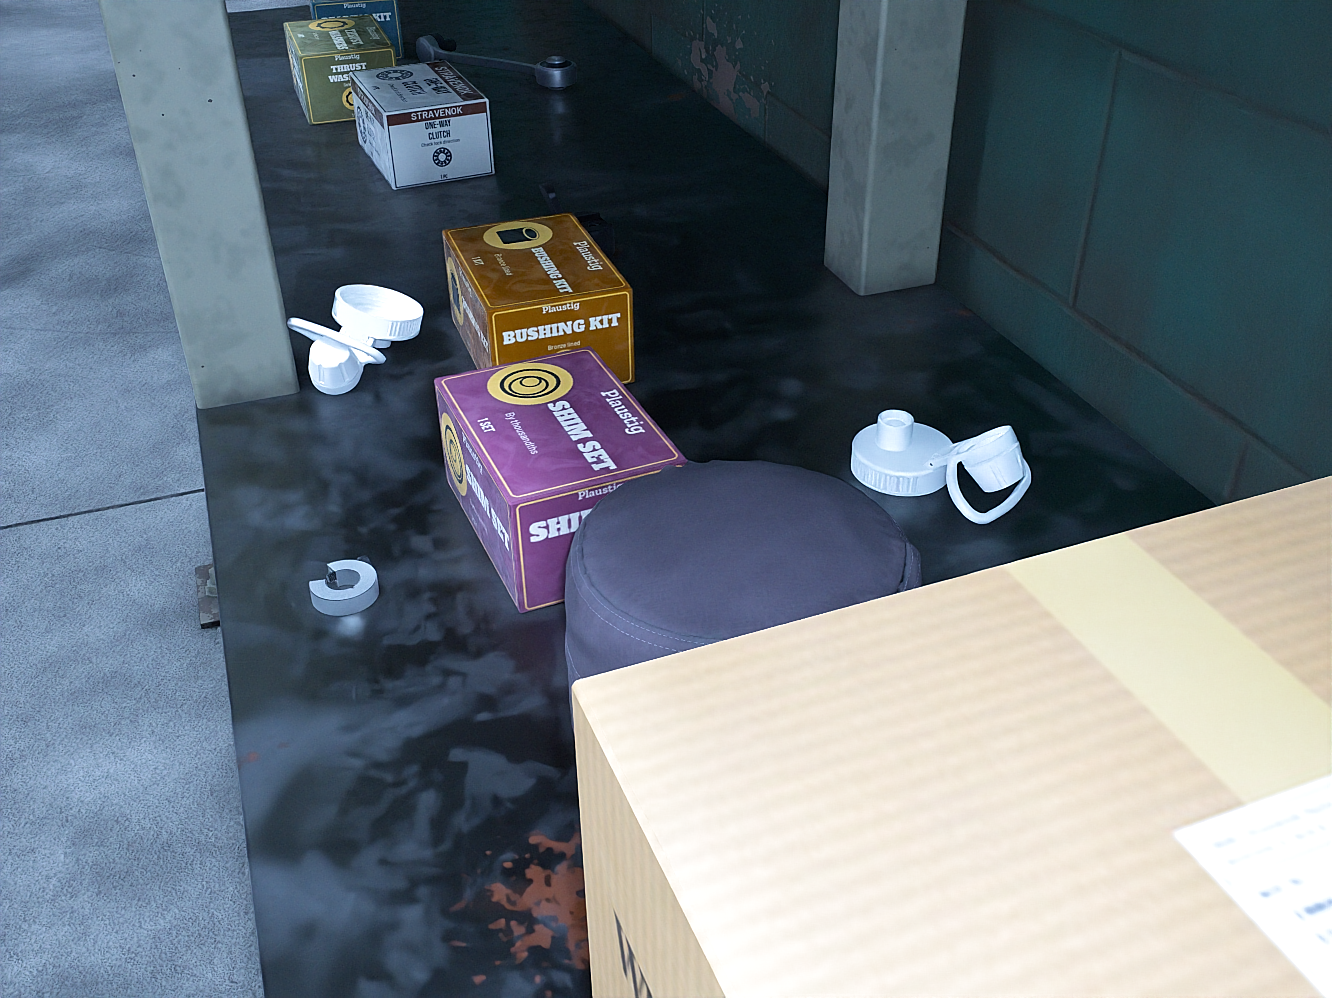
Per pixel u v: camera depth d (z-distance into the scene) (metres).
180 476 1.270
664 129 1.501
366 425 0.957
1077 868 0.338
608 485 0.750
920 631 0.417
